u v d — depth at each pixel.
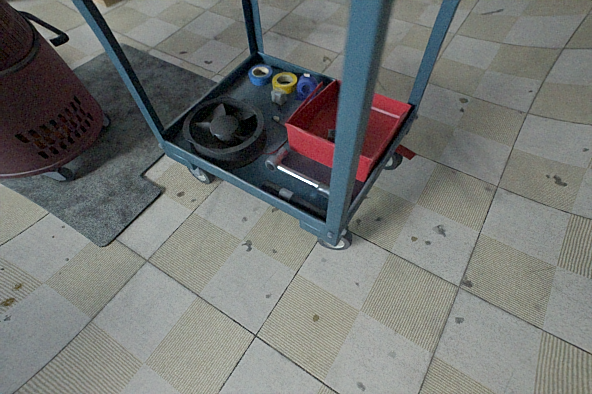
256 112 0.671
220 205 0.773
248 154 0.658
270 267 0.683
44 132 0.699
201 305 0.646
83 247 0.724
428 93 0.963
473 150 0.839
